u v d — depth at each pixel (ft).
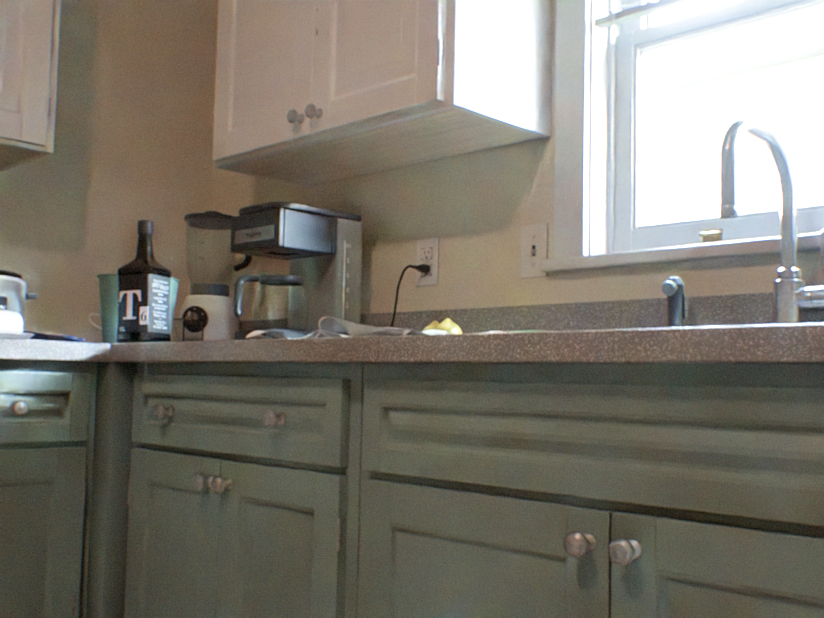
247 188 8.779
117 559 6.097
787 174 4.751
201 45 9.159
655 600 3.353
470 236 6.738
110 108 8.438
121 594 6.109
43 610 5.898
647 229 5.969
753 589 3.104
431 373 4.297
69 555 6.006
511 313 6.336
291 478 4.883
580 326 5.930
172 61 8.918
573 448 3.660
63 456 5.999
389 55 5.919
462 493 4.035
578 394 3.642
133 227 8.564
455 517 4.055
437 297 6.934
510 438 3.873
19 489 5.811
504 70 5.928
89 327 8.224
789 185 4.764
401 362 4.307
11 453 5.761
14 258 7.768
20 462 5.799
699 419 3.278
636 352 3.340
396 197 7.318
